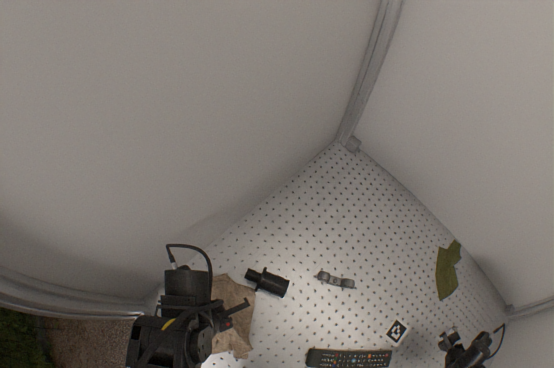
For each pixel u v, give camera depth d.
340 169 0.654
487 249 0.422
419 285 0.468
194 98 0.213
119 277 0.313
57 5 0.052
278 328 0.430
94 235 0.215
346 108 0.586
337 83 0.433
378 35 0.371
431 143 0.463
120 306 0.325
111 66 0.123
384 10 0.312
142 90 0.161
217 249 0.524
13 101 0.065
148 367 0.120
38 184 0.119
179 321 0.158
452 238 0.533
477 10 0.166
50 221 0.147
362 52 0.411
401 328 0.411
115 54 0.119
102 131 0.154
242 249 0.526
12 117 0.070
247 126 0.319
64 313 0.180
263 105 0.311
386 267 0.501
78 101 0.118
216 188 0.375
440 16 0.246
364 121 0.612
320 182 0.629
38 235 0.137
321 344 0.407
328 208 0.588
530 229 0.254
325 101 0.454
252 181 0.464
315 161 0.666
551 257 0.172
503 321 0.334
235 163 0.366
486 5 0.139
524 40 0.108
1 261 0.089
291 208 0.586
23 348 0.472
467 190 0.427
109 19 0.094
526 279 0.274
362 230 0.555
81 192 0.169
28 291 0.119
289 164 0.556
